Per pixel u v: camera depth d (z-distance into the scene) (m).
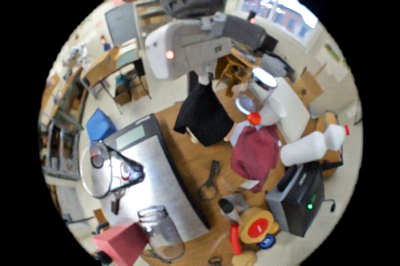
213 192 0.266
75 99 0.887
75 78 0.662
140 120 0.283
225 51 0.161
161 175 0.217
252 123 0.341
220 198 0.260
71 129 0.813
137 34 1.655
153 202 0.188
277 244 0.140
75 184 0.610
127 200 0.177
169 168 0.226
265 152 0.296
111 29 0.886
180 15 0.071
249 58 0.828
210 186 0.273
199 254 0.167
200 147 0.315
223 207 0.198
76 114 0.933
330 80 0.291
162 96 1.477
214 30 0.090
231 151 0.319
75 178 0.626
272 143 0.288
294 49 0.542
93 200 0.684
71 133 0.812
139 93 1.330
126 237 0.089
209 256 0.163
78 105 1.016
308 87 0.383
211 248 0.182
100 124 0.867
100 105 1.317
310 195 0.124
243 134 0.316
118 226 0.117
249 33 0.061
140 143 0.240
